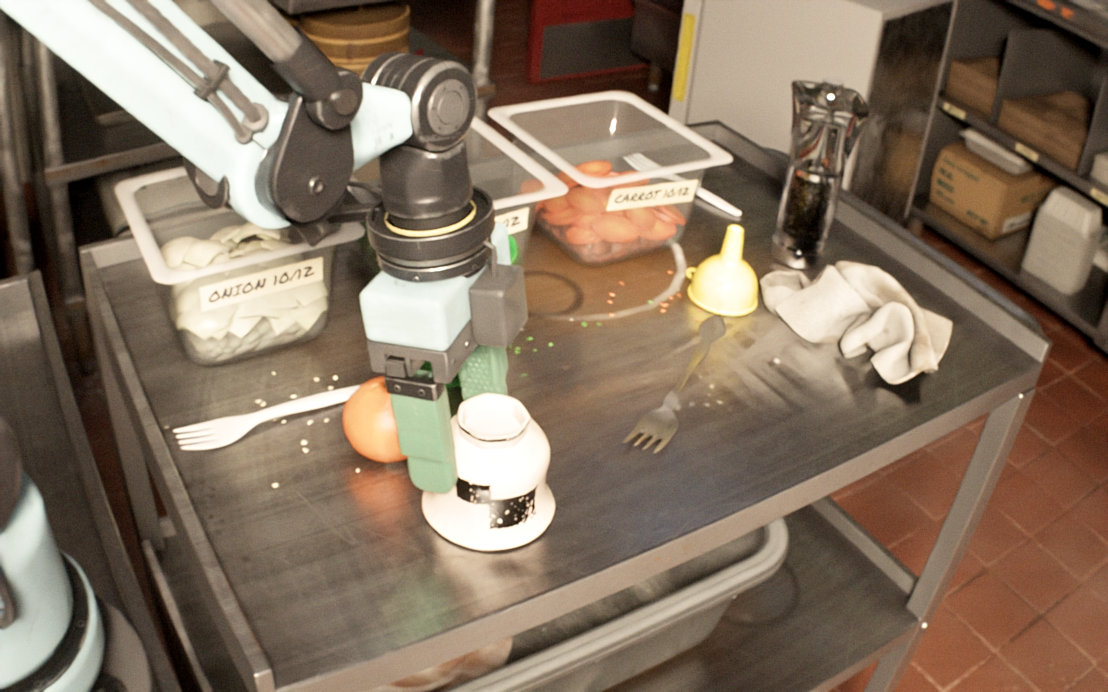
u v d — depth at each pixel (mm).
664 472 712
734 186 1099
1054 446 2188
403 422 585
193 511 603
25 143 2416
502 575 620
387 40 2154
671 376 805
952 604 1766
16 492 374
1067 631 1710
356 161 484
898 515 1963
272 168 420
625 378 797
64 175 1810
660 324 864
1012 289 2783
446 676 939
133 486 975
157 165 2242
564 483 694
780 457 735
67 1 322
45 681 401
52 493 638
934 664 1644
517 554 636
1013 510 1993
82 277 2031
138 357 758
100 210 2272
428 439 585
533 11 3504
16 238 1820
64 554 469
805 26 1974
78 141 1894
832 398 800
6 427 361
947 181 2705
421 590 603
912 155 2340
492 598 604
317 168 436
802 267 961
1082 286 2463
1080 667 1633
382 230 554
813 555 1130
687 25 2167
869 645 1021
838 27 1926
